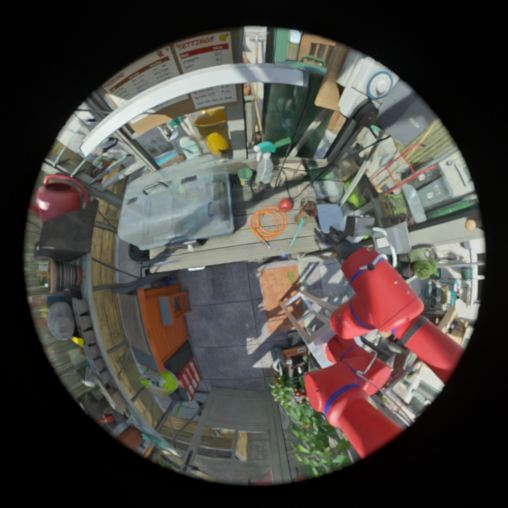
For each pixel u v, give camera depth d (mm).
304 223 484
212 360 1168
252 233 513
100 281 975
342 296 1259
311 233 515
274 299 1253
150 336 649
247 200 530
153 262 497
